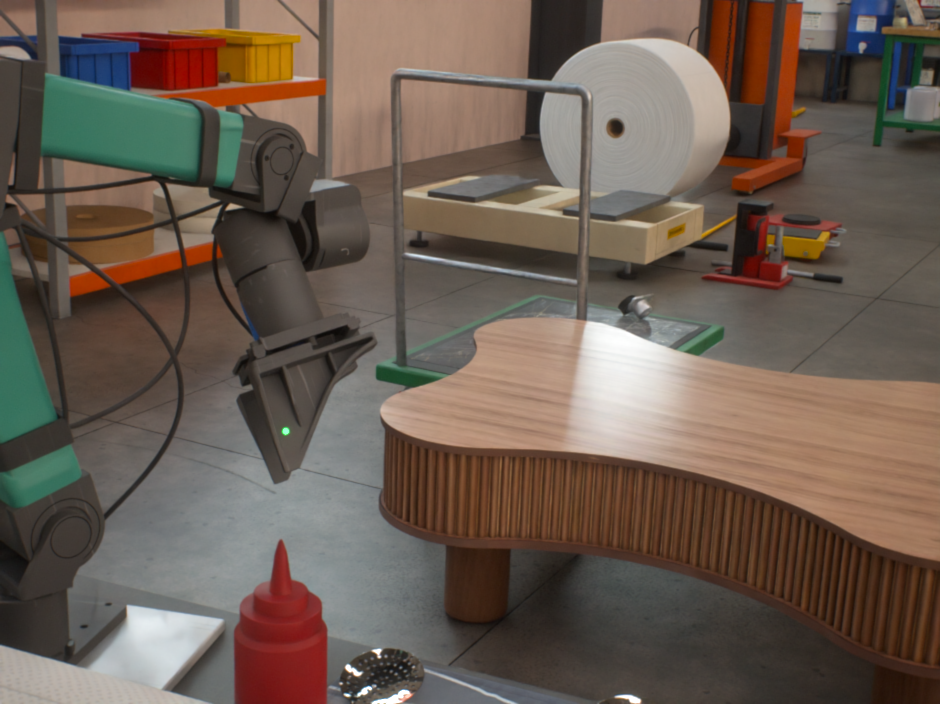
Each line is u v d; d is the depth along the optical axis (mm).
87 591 1171
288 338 1034
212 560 2619
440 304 4618
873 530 1926
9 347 934
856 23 12162
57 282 4208
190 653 1055
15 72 871
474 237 5354
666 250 5212
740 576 2117
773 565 2069
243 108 6359
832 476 2126
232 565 2602
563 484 2216
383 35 7310
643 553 2206
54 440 964
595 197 5636
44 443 960
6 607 981
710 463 2160
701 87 6321
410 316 4449
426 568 2624
